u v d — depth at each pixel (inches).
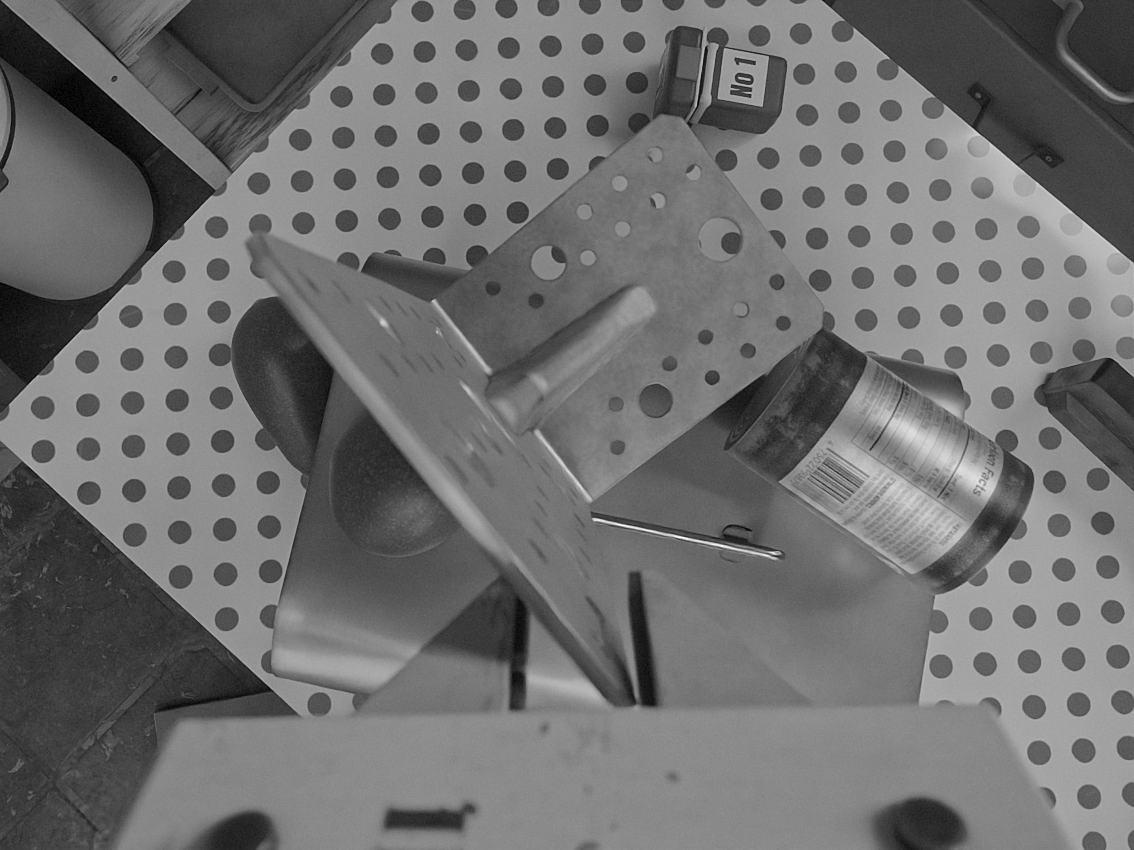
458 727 3.56
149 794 3.31
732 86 23.22
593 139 24.76
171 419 23.93
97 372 24.00
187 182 57.69
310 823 3.18
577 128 24.78
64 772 54.58
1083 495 24.14
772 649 17.02
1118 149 31.46
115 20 39.33
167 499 23.75
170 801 3.28
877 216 24.70
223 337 24.13
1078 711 23.66
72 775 54.48
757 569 17.21
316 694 23.39
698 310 11.59
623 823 3.15
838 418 14.71
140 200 54.72
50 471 23.76
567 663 16.88
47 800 54.35
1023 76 32.06
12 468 51.64
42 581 55.39
